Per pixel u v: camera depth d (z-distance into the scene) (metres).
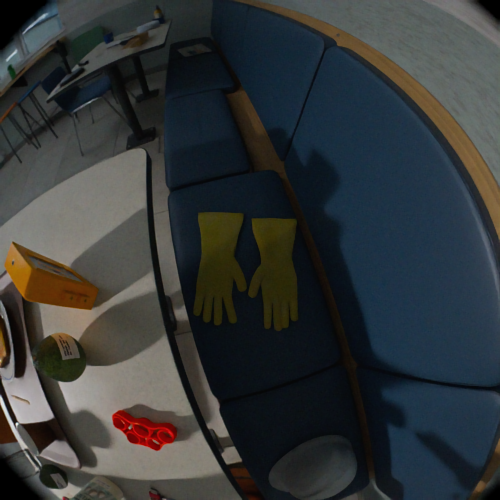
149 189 0.295
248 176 0.645
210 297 0.515
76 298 0.178
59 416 0.151
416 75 0.165
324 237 0.498
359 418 0.490
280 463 0.381
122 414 0.175
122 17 0.656
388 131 0.231
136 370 0.210
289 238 0.577
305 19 0.275
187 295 0.525
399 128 0.211
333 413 0.452
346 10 0.175
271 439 0.419
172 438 0.171
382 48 0.184
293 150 0.526
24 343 0.174
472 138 0.136
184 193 0.606
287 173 0.610
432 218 0.209
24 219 0.244
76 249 0.245
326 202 0.452
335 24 0.228
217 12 0.741
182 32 1.183
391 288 0.312
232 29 0.628
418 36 0.110
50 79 0.471
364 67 0.211
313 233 0.554
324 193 0.450
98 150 1.172
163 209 1.069
